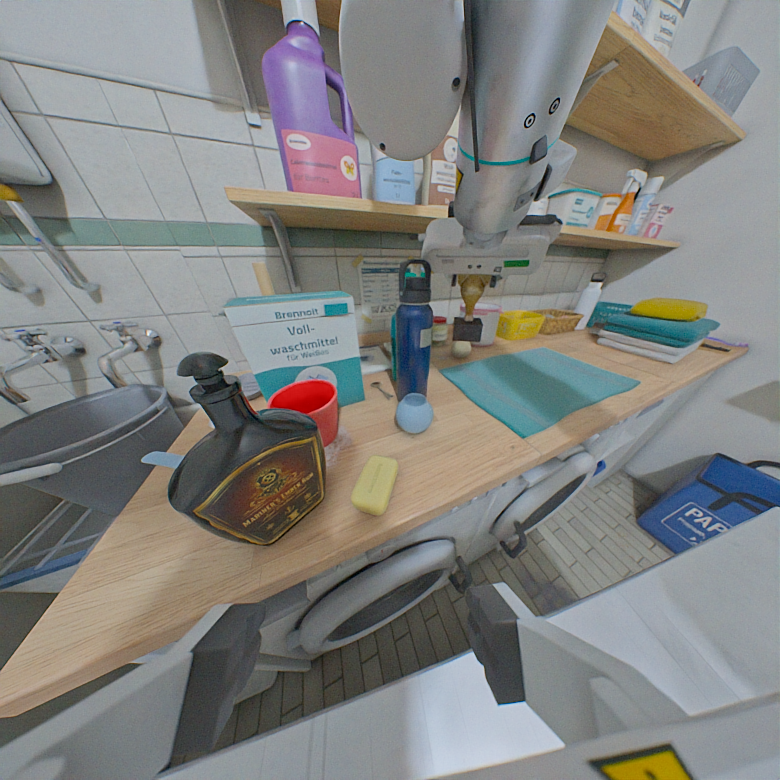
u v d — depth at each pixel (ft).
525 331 2.697
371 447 1.130
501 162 0.570
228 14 1.122
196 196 1.444
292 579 0.680
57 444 1.437
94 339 1.589
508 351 2.382
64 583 1.379
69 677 0.483
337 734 0.396
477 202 0.698
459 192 0.727
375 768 0.367
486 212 0.715
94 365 1.664
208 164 1.388
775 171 2.190
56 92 1.049
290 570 0.663
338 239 1.922
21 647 0.506
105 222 1.333
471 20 0.406
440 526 1.417
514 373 1.868
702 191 2.649
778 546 0.664
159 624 0.550
